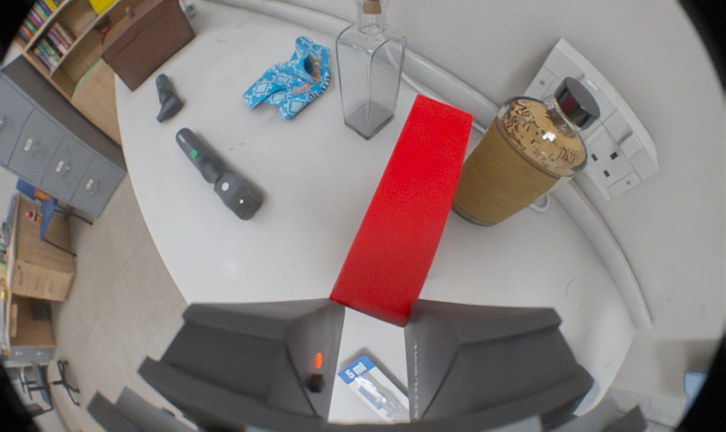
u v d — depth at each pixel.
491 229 0.260
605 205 0.204
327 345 0.079
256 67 0.348
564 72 0.126
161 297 0.958
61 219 1.009
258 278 0.252
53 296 0.698
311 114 0.310
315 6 0.333
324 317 0.076
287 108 0.287
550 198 0.269
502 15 0.158
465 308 0.063
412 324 0.092
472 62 0.242
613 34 0.071
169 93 0.318
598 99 0.113
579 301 0.226
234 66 0.354
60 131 0.508
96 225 1.086
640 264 0.171
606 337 0.200
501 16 0.160
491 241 0.257
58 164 0.584
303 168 0.287
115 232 1.066
